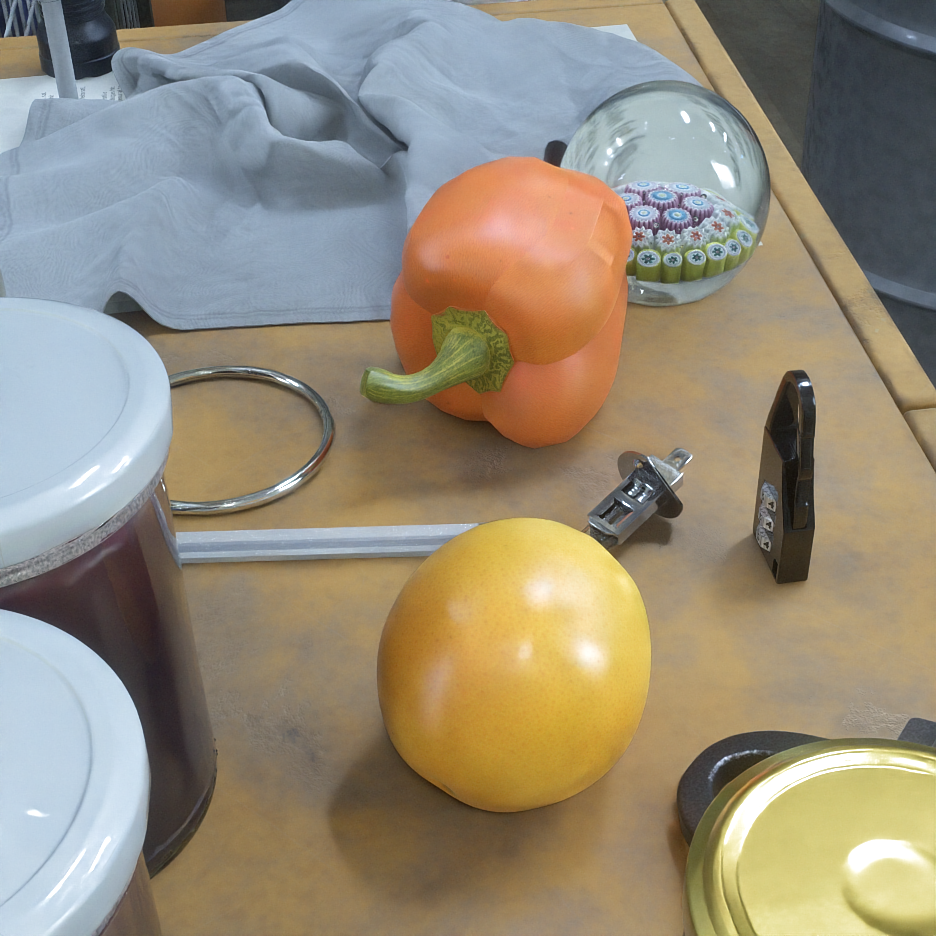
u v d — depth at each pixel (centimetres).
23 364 33.3
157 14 251.9
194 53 74.4
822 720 41.0
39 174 62.6
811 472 42.8
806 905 25.8
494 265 46.6
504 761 35.3
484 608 35.4
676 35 75.1
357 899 37.0
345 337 55.5
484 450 50.3
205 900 37.1
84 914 22.9
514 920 36.5
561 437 48.9
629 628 36.4
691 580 45.3
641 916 36.5
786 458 43.3
